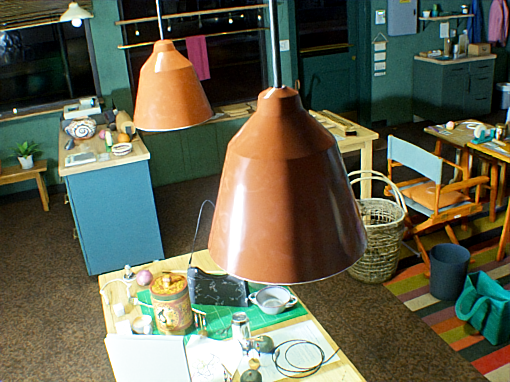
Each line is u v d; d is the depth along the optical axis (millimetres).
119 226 3391
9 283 3602
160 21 1507
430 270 3027
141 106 1541
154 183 5116
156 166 5072
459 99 5993
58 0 4521
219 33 5162
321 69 5972
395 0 5694
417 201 3293
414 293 3104
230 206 740
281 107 710
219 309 1940
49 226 4475
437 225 3599
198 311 1747
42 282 3588
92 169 3167
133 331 1854
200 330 1802
